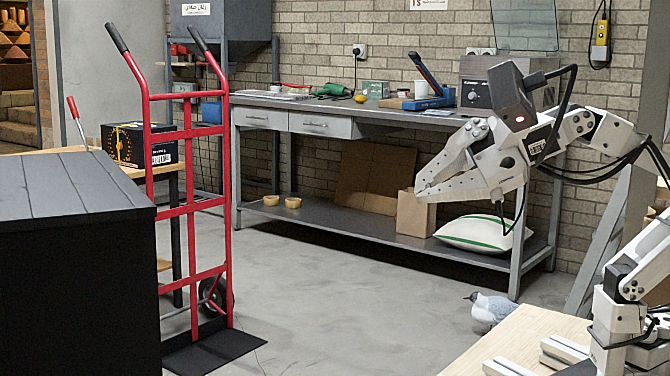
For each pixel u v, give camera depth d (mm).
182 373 2312
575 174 3319
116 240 1448
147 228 1474
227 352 2477
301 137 4379
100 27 4556
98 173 1777
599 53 3089
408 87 3821
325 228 3632
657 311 642
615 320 604
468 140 585
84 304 1444
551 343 780
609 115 560
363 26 3935
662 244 595
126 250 1463
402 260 3587
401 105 3337
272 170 4523
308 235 4010
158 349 1549
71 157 2002
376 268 3453
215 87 4795
